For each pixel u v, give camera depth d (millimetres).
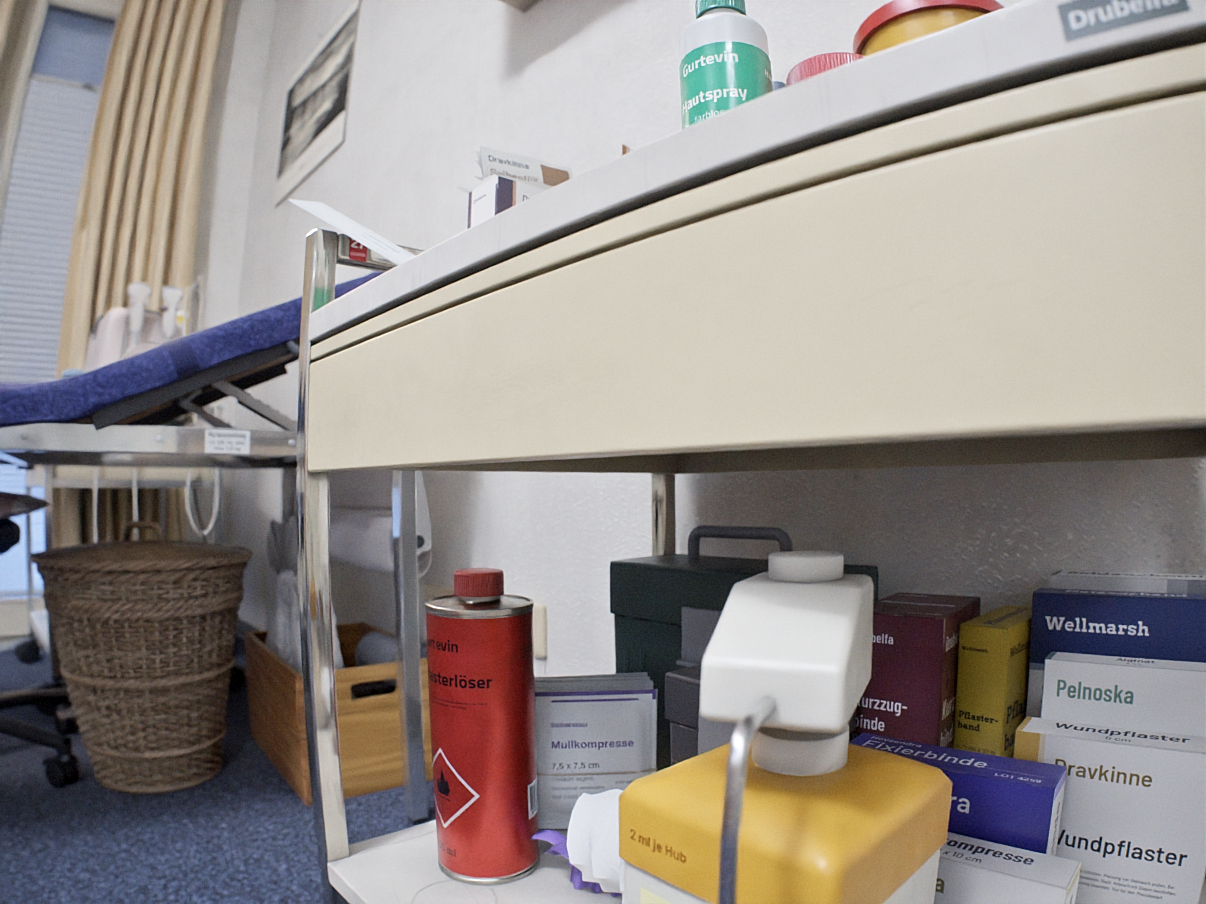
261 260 2246
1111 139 152
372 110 1637
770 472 805
